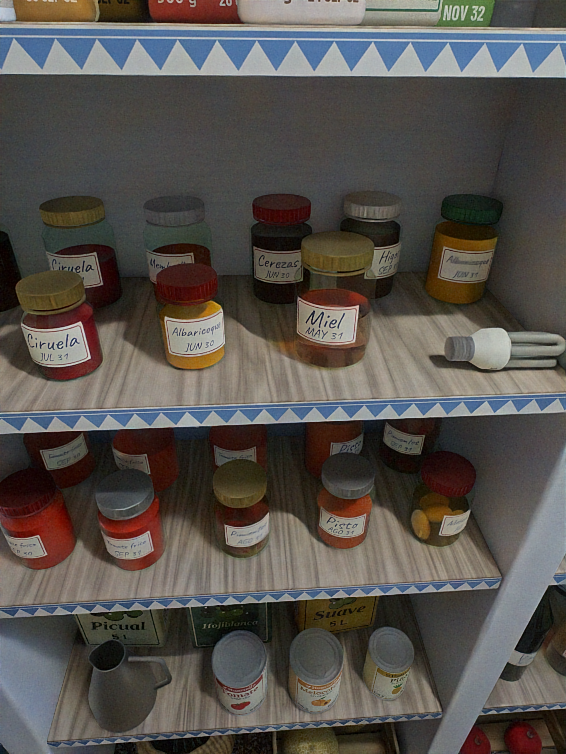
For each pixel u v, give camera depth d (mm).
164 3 421
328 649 938
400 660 929
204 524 775
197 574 704
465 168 692
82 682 995
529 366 538
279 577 701
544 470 598
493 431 724
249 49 328
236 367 547
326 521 711
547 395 518
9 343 584
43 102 611
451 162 686
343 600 1005
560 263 554
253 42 326
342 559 726
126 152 650
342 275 482
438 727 996
